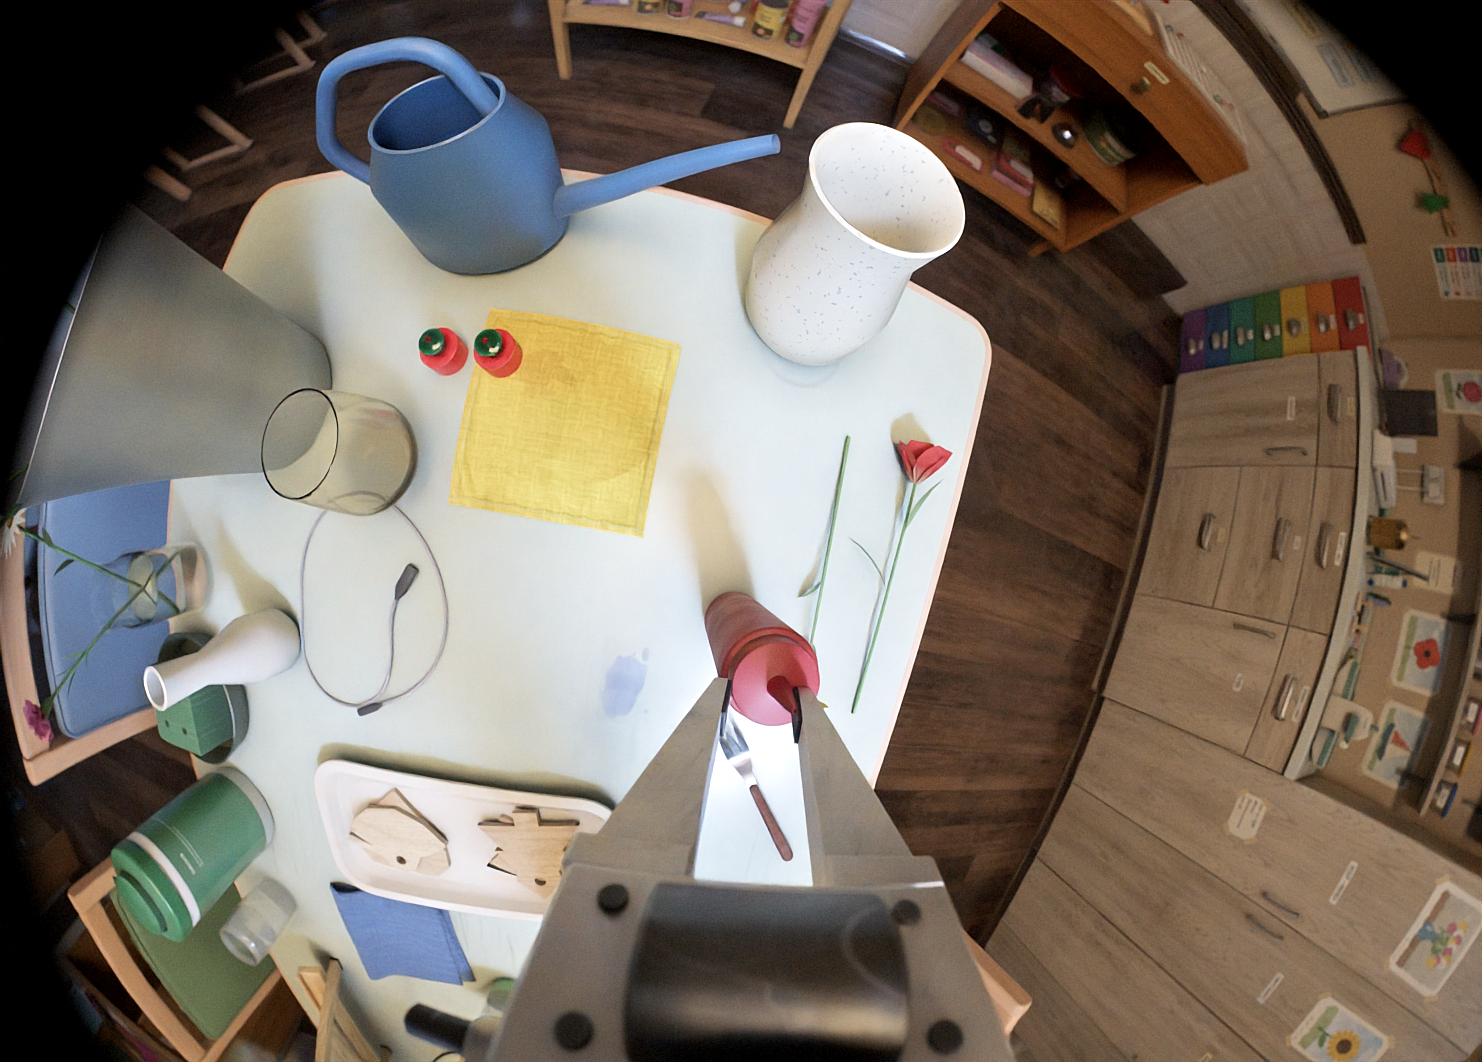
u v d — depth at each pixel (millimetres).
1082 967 1343
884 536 390
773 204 832
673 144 702
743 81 665
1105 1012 1173
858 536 382
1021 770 1650
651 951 50
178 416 75
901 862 102
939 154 771
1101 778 1523
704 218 264
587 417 287
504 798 323
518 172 148
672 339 290
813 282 211
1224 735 1057
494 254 204
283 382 151
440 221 151
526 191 166
